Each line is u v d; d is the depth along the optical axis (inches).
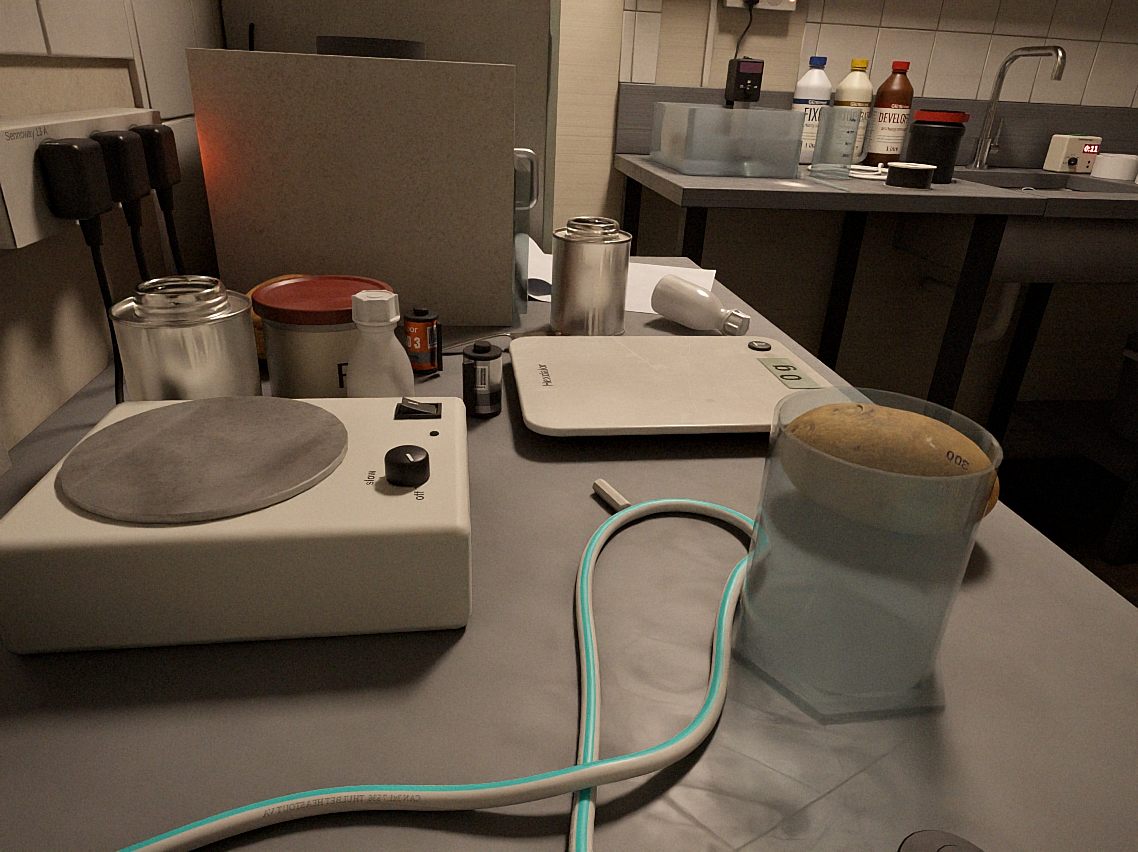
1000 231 57.22
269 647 11.12
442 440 13.28
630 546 13.98
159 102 24.72
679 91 70.64
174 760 9.25
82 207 15.65
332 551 10.59
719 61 70.83
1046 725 10.43
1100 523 81.82
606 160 73.20
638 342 22.76
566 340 22.62
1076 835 8.88
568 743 9.77
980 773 9.64
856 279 82.41
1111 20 74.23
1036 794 9.38
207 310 15.08
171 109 25.76
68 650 10.72
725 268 79.69
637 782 9.27
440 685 10.59
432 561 10.91
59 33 18.48
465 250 24.61
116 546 10.14
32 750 9.29
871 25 71.22
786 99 72.35
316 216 23.50
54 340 18.39
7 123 15.00
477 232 24.42
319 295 18.00
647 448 17.77
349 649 11.16
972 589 13.25
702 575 13.26
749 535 14.51
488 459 16.88
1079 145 74.58
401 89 22.32
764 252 79.55
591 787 8.88
